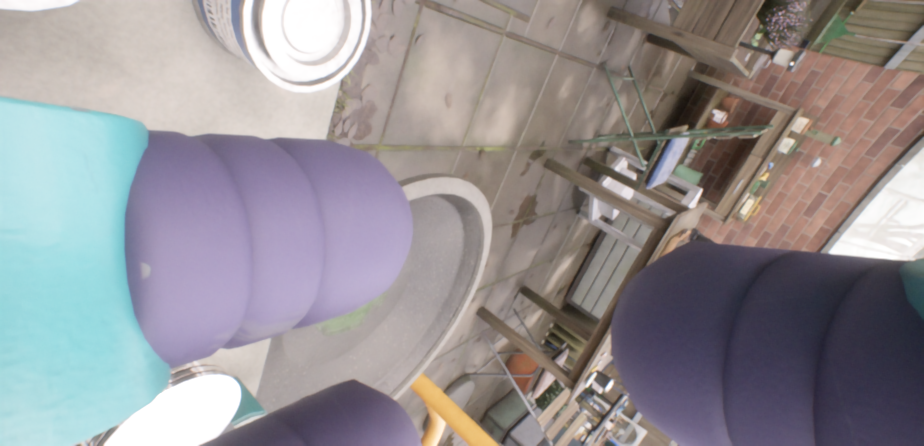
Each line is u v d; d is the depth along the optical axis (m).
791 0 2.053
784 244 4.109
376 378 0.853
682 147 2.657
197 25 0.226
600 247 4.355
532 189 2.726
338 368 0.788
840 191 3.870
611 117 3.090
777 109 3.578
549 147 2.617
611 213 3.377
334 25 0.231
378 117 1.508
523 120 2.231
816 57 3.860
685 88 4.070
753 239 4.233
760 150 3.667
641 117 3.565
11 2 0.152
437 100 1.683
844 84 3.791
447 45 1.581
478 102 1.888
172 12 0.216
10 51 0.190
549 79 2.218
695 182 3.994
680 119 4.444
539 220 3.066
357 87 1.382
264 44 0.213
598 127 3.020
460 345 3.139
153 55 0.219
